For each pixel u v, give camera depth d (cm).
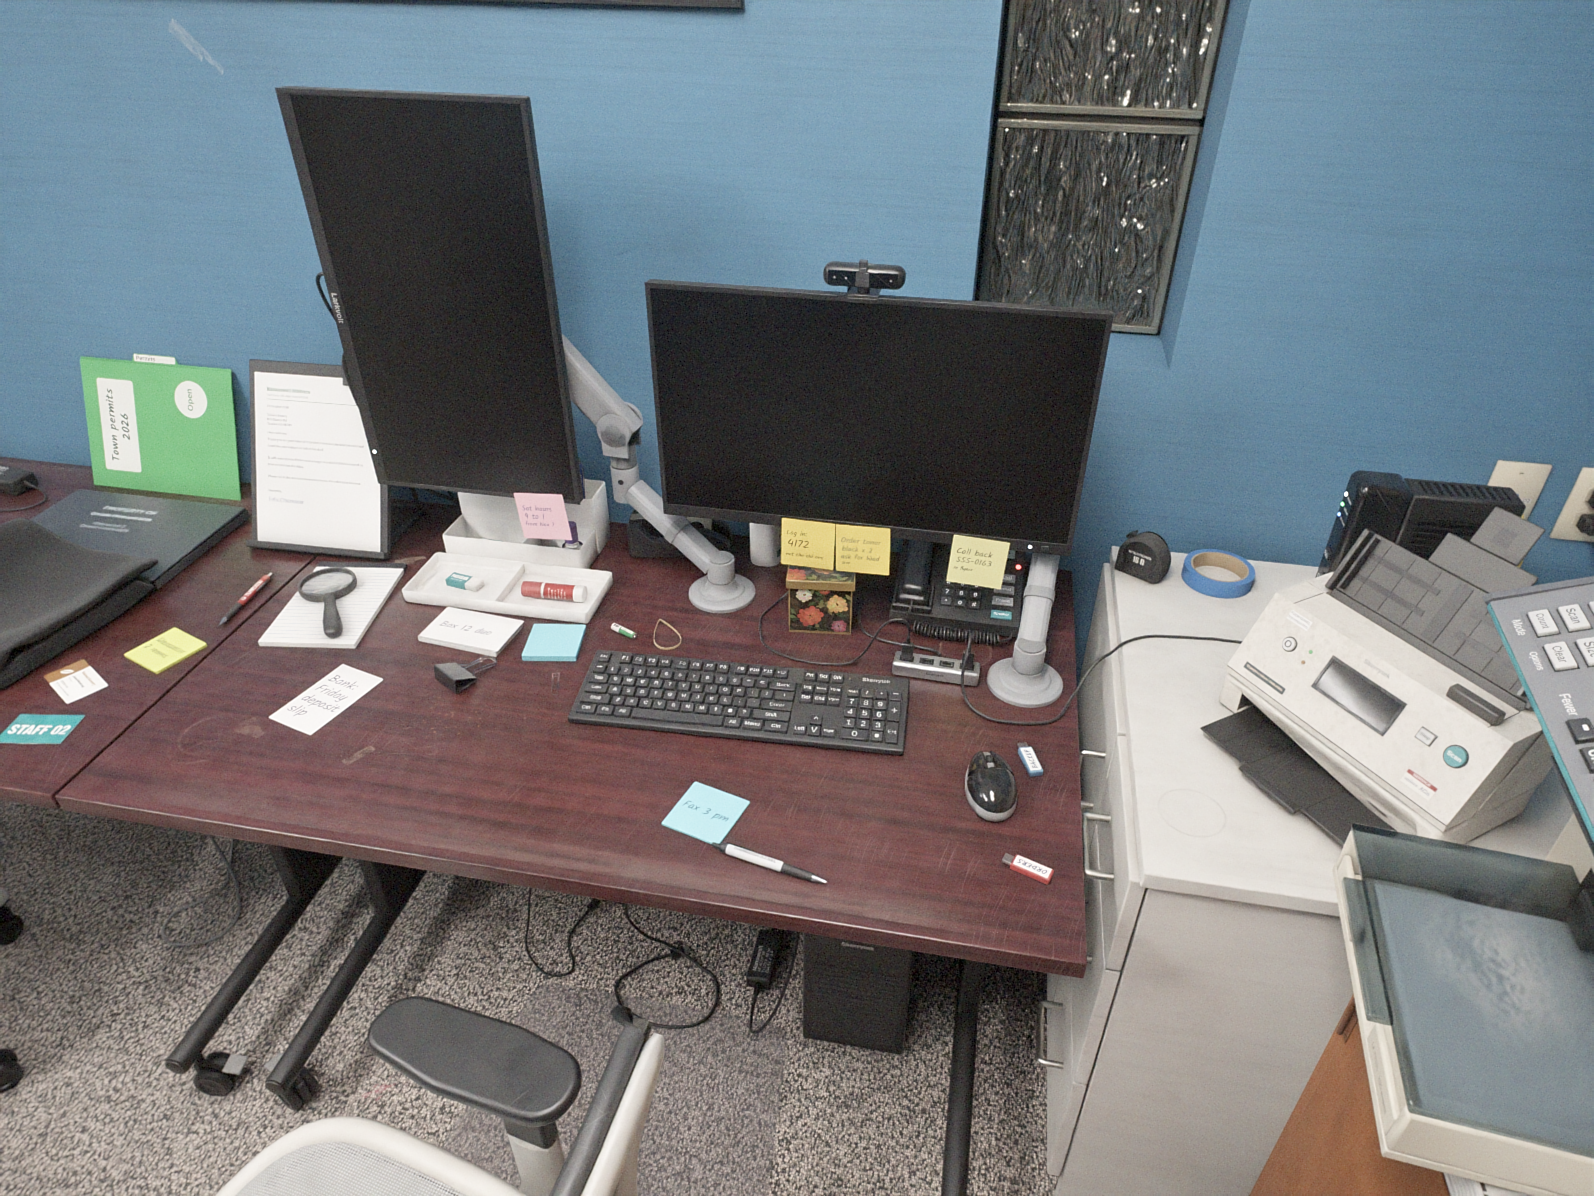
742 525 176.4
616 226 151.1
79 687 140.6
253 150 155.2
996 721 135.9
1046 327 122.6
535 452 146.3
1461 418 143.6
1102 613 156.3
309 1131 117.8
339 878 207.2
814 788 125.9
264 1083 171.6
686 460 142.3
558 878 114.2
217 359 177.7
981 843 118.8
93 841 214.8
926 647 148.6
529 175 124.1
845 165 140.3
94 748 130.8
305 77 147.5
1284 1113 127.7
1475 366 139.4
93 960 191.0
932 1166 161.2
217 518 174.1
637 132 143.0
